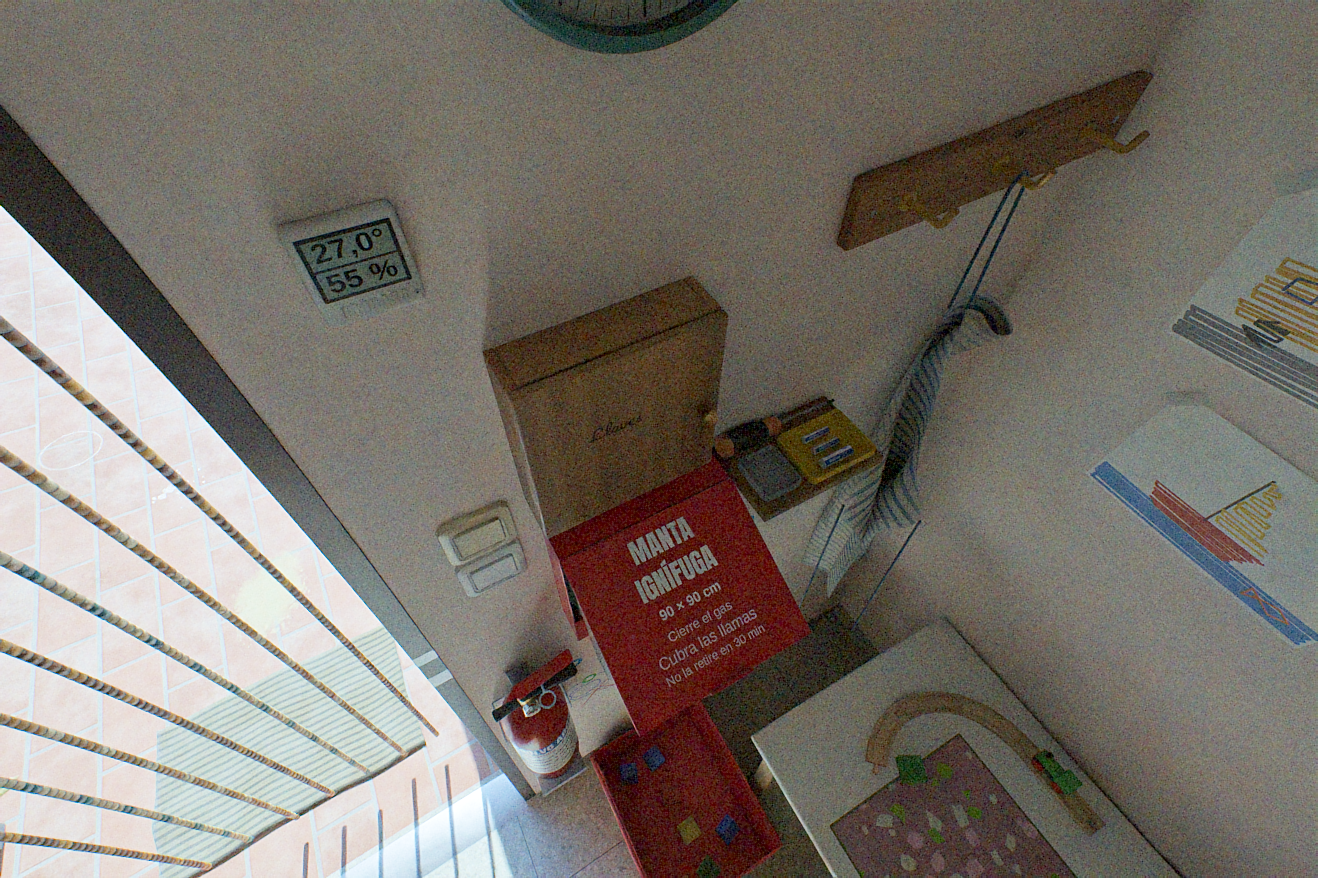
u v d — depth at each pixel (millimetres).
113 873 1665
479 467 689
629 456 693
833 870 1236
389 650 1954
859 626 1932
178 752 1804
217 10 344
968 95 666
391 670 1917
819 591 1771
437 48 399
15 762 1818
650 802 1716
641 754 1784
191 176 385
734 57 502
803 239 693
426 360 555
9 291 2948
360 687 1894
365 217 431
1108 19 695
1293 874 1072
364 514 652
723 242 635
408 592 787
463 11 393
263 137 388
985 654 1468
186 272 418
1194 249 819
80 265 390
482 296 537
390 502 658
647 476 741
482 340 570
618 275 596
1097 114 769
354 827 1697
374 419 572
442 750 1798
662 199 560
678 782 1744
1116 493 1029
